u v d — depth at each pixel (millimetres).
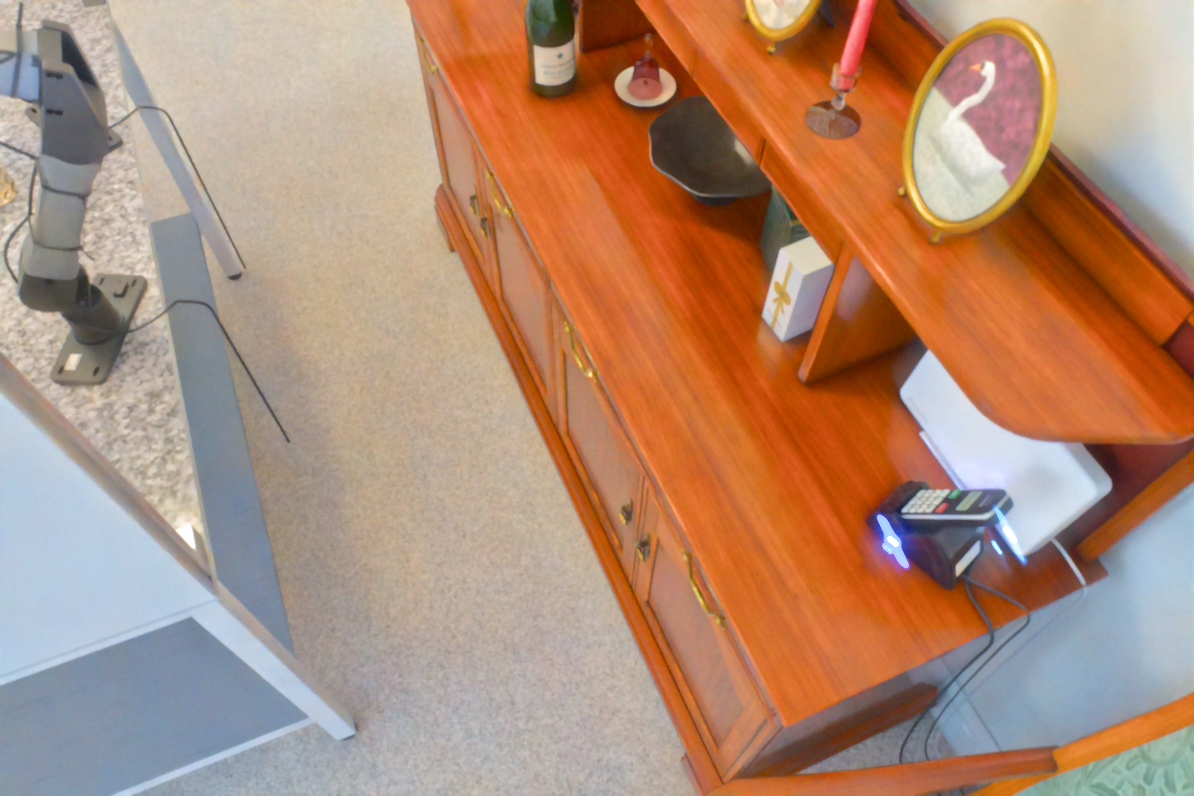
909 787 1030
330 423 2112
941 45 1056
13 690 1550
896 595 1094
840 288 1078
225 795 1671
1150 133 896
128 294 1261
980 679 1565
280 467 2048
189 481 1112
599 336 1308
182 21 2953
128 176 1403
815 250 1200
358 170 2573
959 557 1072
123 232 1339
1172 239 913
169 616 1034
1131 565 1125
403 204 2499
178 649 1588
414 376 2184
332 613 1861
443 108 1948
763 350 1294
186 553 985
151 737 1507
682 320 1324
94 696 1544
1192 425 852
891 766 1044
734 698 1307
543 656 1812
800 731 1286
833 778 1027
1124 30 884
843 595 1094
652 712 1752
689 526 1144
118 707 1534
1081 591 1232
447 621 1852
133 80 1815
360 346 2233
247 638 1186
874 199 1015
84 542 842
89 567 879
